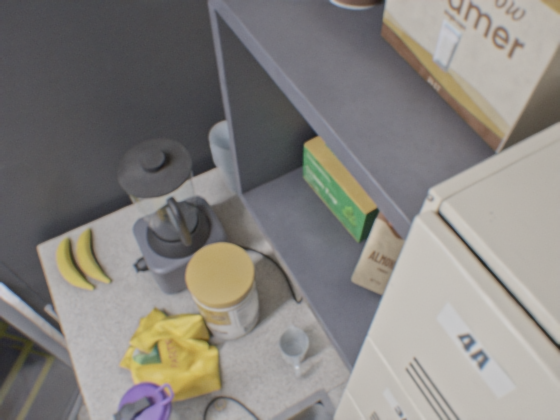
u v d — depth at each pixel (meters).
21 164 1.070
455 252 0.210
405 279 0.258
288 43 0.379
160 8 0.957
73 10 0.875
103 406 1.020
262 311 1.129
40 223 1.234
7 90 0.926
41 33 0.878
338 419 0.607
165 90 1.116
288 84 0.359
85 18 0.897
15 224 1.194
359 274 0.568
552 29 0.238
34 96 0.964
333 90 0.348
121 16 0.929
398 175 0.304
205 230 1.077
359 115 0.334
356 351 0.562
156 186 0.877
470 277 0.203
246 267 0.953
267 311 1.129
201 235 1.064
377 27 0.388
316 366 1.055
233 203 1.303
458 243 0.212
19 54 0.886
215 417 1.002
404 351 0.304
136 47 0.995
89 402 1.026
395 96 0.343
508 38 0.266
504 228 0.209
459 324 0.225
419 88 0.347
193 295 0.935
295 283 0.621
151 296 1.158
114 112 1.090
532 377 0.191
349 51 0.372
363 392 0.438
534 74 0.259
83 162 1.154
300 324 1.109
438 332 0.249
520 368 0.196
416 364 0.295
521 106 0.276
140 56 1.016
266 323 1.112
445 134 0.322
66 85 0.981
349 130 0.326
